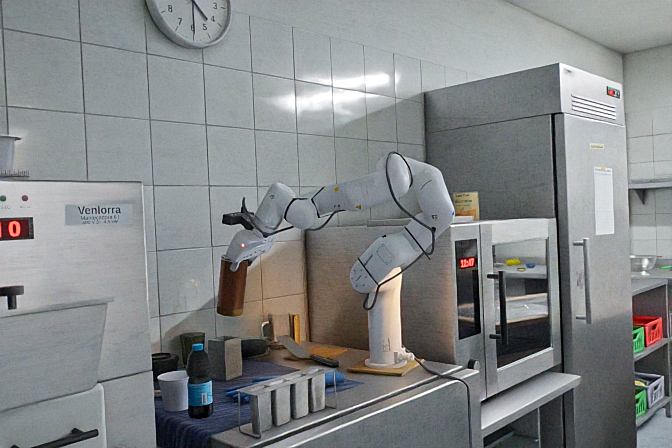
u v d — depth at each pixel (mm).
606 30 4154
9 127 1580
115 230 1070
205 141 2009
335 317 2222
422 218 1639
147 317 1111
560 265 2457
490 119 2648
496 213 2647
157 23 1880
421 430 1518
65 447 957
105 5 1772
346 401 1471
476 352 1950
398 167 1587
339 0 2493
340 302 2201
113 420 1061
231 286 1693
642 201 4745
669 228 4643
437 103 2837
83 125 1719
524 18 3652
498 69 3416
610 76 4638
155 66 1884
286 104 2268
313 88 2370
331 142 2436
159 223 1883
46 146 1645
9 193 948
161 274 1884
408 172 1667
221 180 2052
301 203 1603
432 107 2857
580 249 2502
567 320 2446
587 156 2573
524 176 2548
